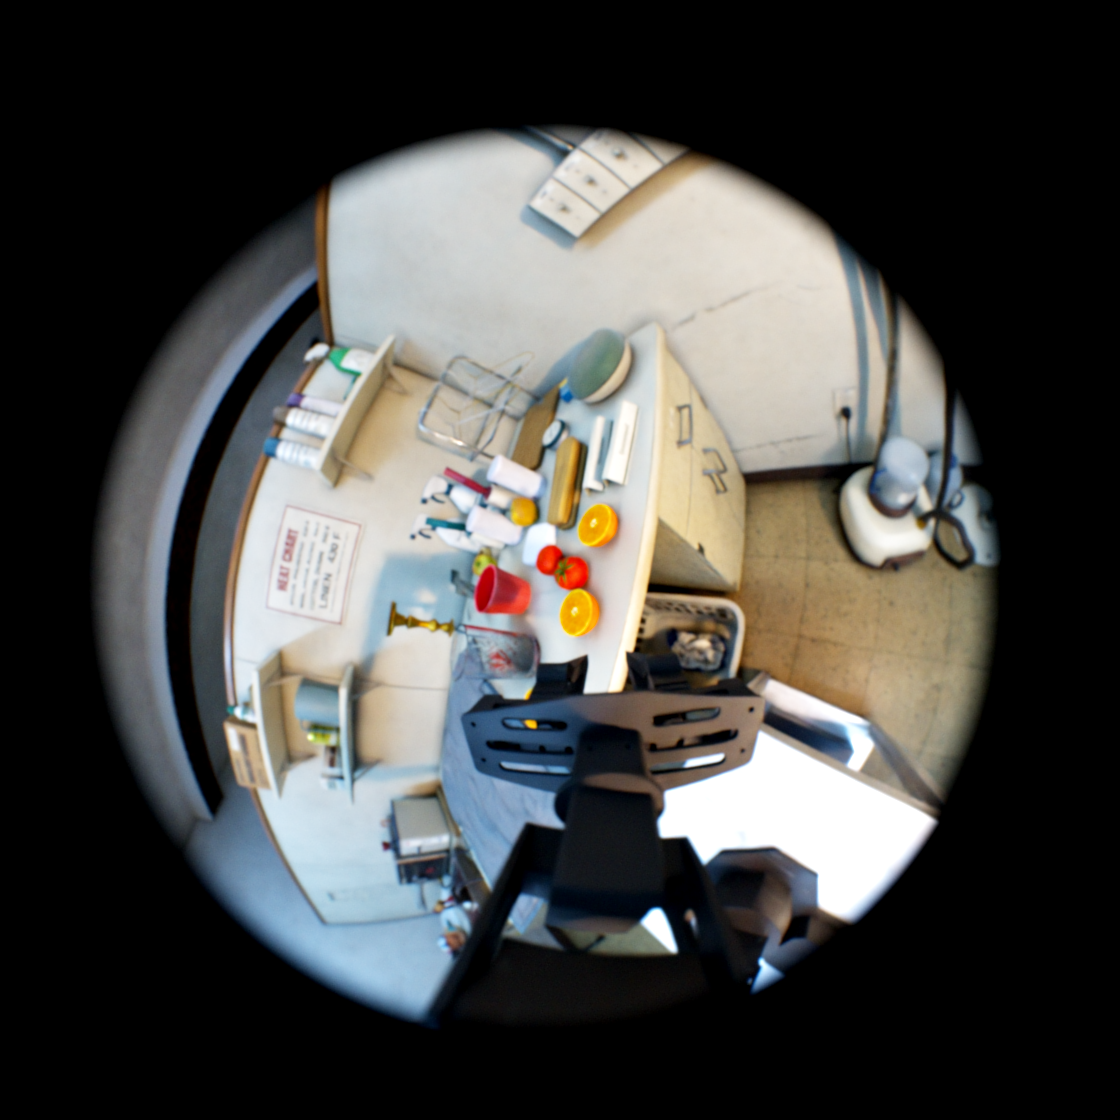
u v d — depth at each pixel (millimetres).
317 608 599
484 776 510
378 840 670
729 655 837
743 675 769
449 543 769
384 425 653
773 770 189
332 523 607
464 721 112
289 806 458
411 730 797
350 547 650
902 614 296
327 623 620
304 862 413
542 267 287
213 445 623
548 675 142
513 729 106
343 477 608
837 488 528
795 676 598
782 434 526
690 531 471
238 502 1240
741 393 472
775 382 375
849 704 400
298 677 534
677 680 114
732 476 686
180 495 463
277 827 392
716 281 210
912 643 247
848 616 475
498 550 741
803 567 646
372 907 548
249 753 327
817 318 149
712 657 779
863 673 386
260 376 756
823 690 496
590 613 338
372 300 334
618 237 187
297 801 486
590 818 52
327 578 614
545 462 621
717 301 254
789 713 494
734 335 316
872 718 311
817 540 604
